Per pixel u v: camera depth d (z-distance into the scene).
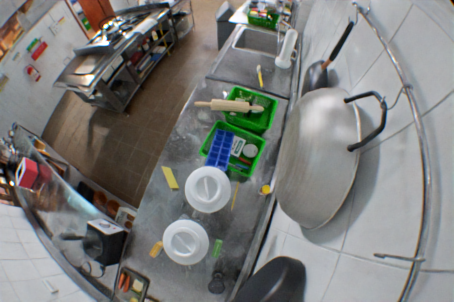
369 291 0.105
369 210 0.189
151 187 0.892
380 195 0.174
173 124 2.045
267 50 1.594
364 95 0.197
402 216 0.116
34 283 0.259
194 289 0.698
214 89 1.107
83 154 1.946
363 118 0.269
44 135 2.127
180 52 2.542
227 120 0.998
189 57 2.479
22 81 1.232
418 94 0.110
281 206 0.370
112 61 1.342
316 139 0.253
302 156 0.275
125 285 0.658
